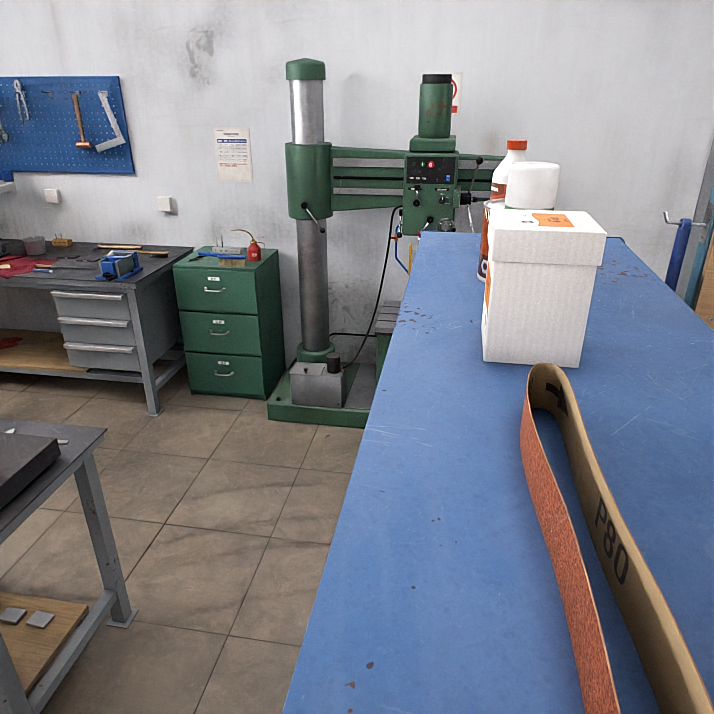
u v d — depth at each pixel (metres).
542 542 0.397
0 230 3.893
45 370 3.593
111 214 3.701
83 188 3.657
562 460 0.484
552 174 0.716
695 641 0.326
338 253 3.551
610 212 3.179
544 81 2.963
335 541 0.399
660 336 0.723
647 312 0.800
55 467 1.628
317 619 0.340
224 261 3.234
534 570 0.374
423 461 0.483
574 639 0.320
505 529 0.409
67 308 3.205
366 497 0.441
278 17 3.048
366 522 0.416
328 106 3.195
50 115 3.470
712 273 1.133
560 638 0.328
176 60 3.229
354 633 0.331
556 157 3.107
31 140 3.559
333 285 3.647
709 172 3.001
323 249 3.181
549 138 3.073
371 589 0.360
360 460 0.485
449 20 2.920
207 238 3.658
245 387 3.527
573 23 2.835
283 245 3.590
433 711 0.290
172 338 3.651
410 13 2.936
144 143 3.464
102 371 3.567
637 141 3.007
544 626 0.335
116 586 2.006
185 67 3.237
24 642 1.805
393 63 3.048
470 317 0.784
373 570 0.375
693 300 1.177
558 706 0.292
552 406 0.551
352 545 0.395
